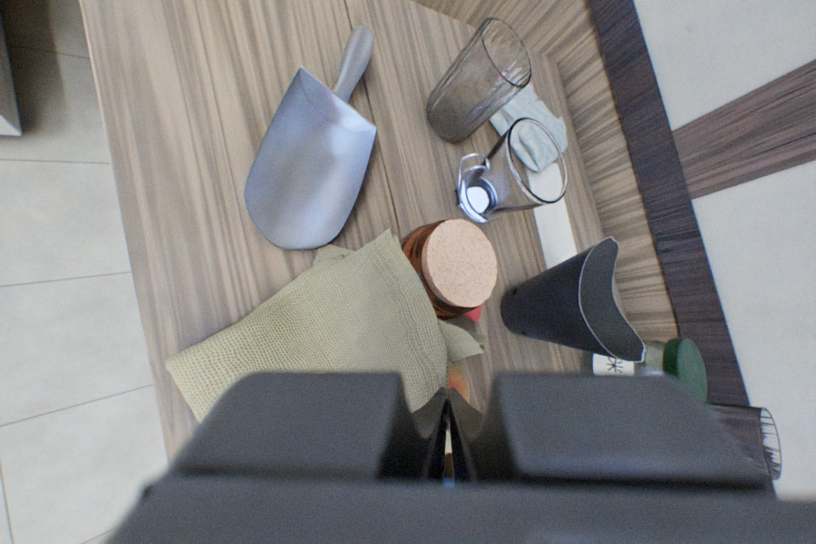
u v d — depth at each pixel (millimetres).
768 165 344
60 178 734
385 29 326
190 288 198
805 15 308
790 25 317
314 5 284
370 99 300
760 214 358
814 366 343
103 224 761
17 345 655
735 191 372
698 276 411
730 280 389
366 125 264
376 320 207
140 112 200
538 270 399
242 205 223
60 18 784
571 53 502
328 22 289
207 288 203
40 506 635
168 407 183
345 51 259
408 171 310
